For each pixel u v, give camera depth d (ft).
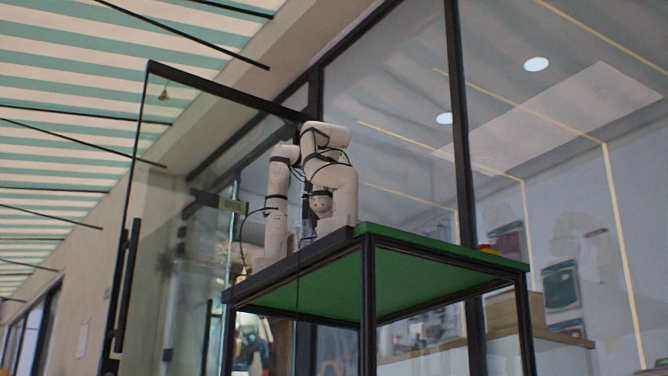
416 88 15.624
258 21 13.415
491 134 17.521
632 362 15.685
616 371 15.961
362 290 5.892
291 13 12.511
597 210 17.539
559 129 17.247
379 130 17.402
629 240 16.548
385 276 7.273
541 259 18.654
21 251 25.453
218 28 13.421
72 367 19.149
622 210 16.923
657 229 16.007
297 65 13.481
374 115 16.732
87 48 13.342
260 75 13.812
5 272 27.863
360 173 19.682
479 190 20.648
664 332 15.232
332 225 6.715
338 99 16.089
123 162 19.011
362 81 15.391
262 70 13.651
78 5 12.014
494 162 18.950
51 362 21.450
